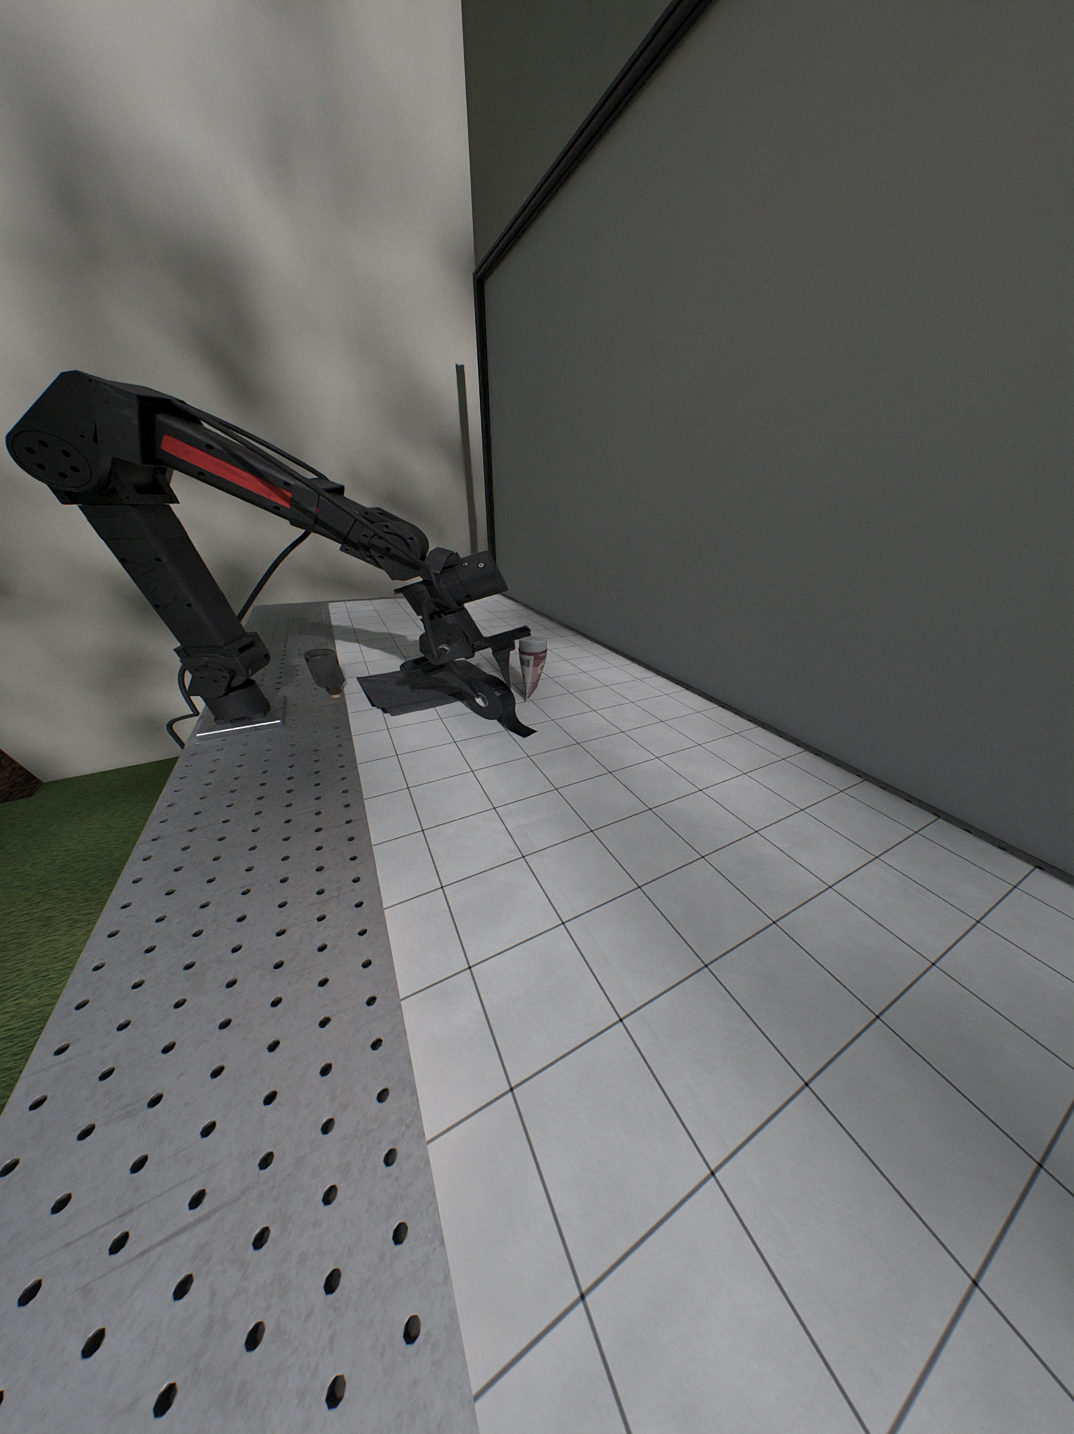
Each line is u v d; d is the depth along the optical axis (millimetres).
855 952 274
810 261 375
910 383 340
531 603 1152
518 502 1043
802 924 291
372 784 420
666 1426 131
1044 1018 241
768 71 363
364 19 736
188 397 914
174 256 795
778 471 454
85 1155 181
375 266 923
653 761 473
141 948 263
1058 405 278
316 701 593
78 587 1022
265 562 1173
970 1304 152
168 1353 140
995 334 293
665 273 506
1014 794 356
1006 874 337
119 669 1168
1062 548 294
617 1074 211
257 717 519
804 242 375
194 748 472
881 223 328
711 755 488
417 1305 149
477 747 489
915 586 376
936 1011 242
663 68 440
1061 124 248
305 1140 187
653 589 689
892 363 346
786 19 343
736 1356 142
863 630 424
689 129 434
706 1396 135
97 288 778
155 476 366
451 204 919
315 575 1254
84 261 754
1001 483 311
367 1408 132
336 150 806
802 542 453
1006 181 271
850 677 449
